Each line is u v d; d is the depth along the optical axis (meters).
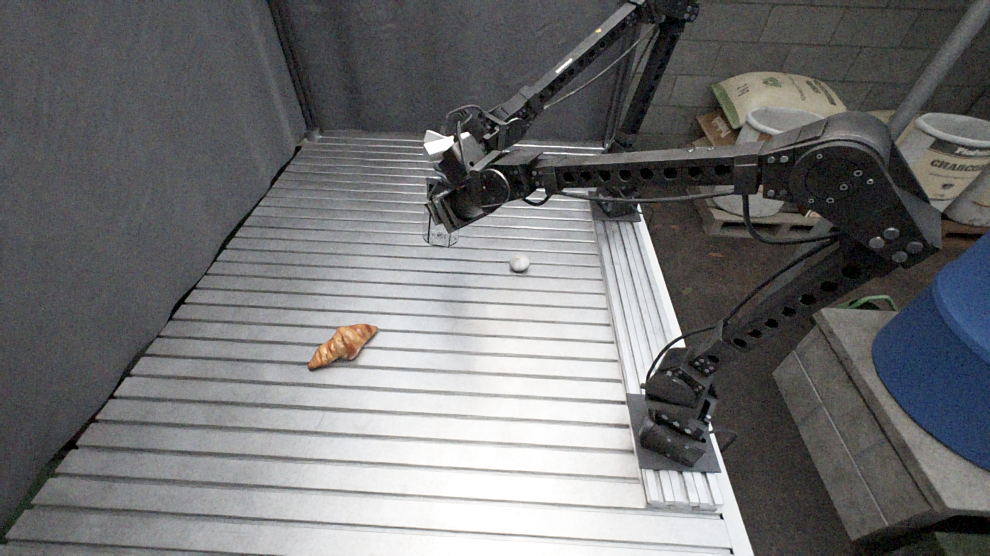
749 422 1.642
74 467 0.738
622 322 0.941
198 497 0.707
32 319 0.693
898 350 1.255
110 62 0.808
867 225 0.363
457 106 1.546
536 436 0.793
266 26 1.320
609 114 1.498
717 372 1.799
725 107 2.459
